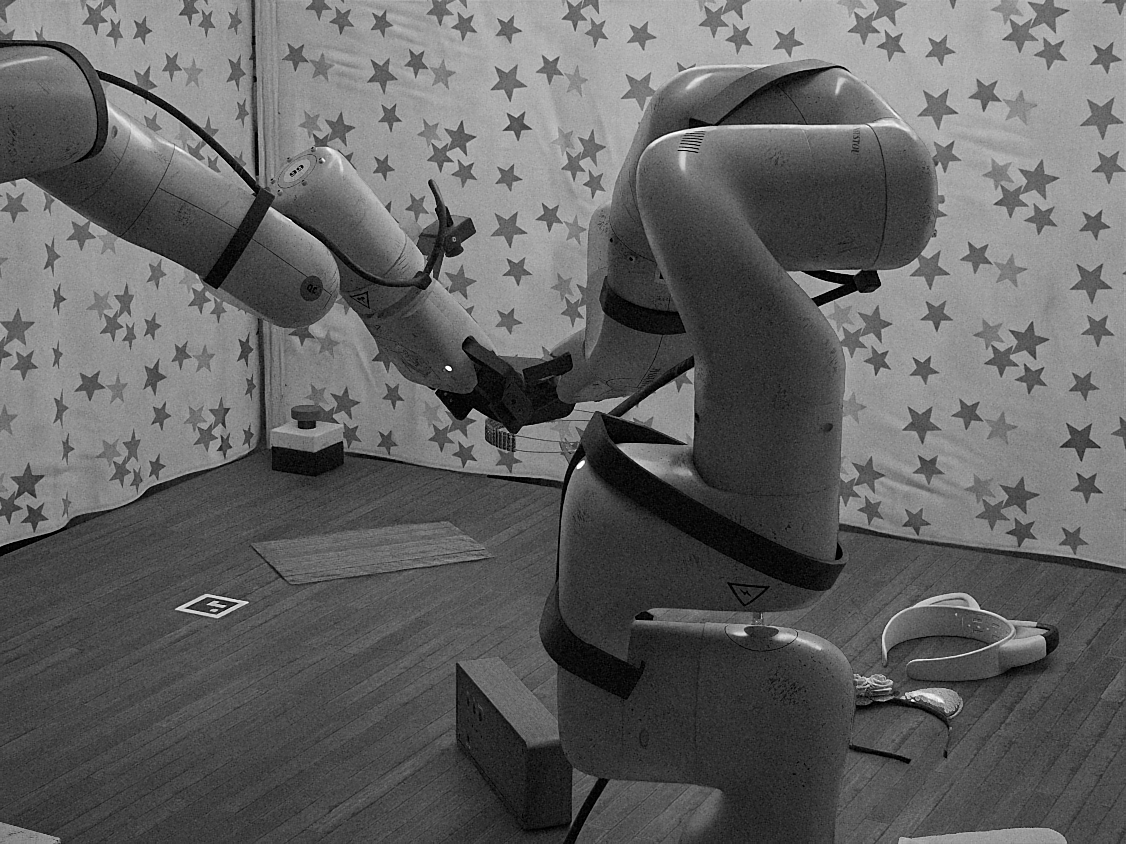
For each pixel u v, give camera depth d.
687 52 2.484
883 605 2.255
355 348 2.787
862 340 2.468
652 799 1.781
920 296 2.412
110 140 1.578
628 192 1.384
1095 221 2.314
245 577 2.328
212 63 2.654
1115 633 2.176
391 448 2.794
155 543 2.442
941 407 2.431
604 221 1.557
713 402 1.179
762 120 1.290
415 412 2.755
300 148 2.752
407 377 1.879
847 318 2.472
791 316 1.154
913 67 2.360
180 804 1.764
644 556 1.189
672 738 1.214
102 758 1.853
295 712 1.958
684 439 2.599
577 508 1.200
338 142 2.727
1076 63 2.283
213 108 2.666
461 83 2.619
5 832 1.684
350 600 2.258
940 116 2.355
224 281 1.622
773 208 1.187
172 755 1.861
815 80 1.306
